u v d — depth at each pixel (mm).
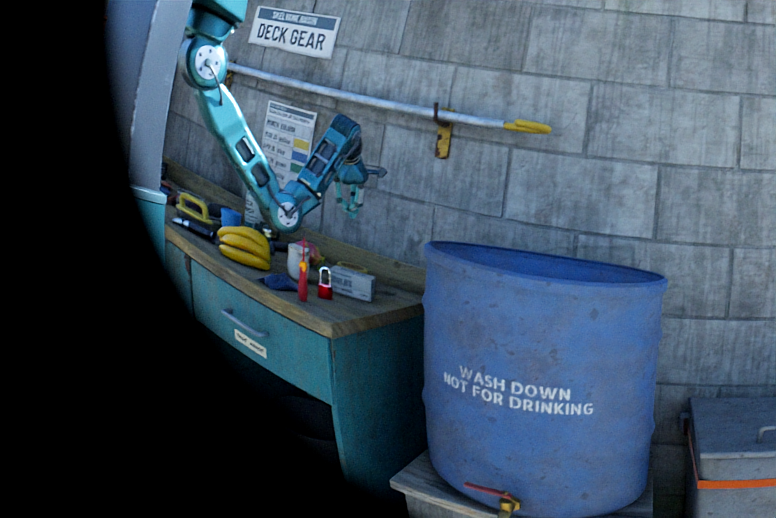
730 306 1381
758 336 1346
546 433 732
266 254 891
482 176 1488
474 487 604
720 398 1189
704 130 1583
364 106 1537
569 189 1493
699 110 1606
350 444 653
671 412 1235
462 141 1524
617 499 734
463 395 754
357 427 712
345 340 790
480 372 771
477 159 1506
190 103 1444
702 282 1407
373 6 1672
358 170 1038
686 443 1193
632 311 930
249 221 1160
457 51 1632
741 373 1296
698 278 1412
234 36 1579
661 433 1202
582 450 740
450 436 721
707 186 1519
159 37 466
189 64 602
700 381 1282
